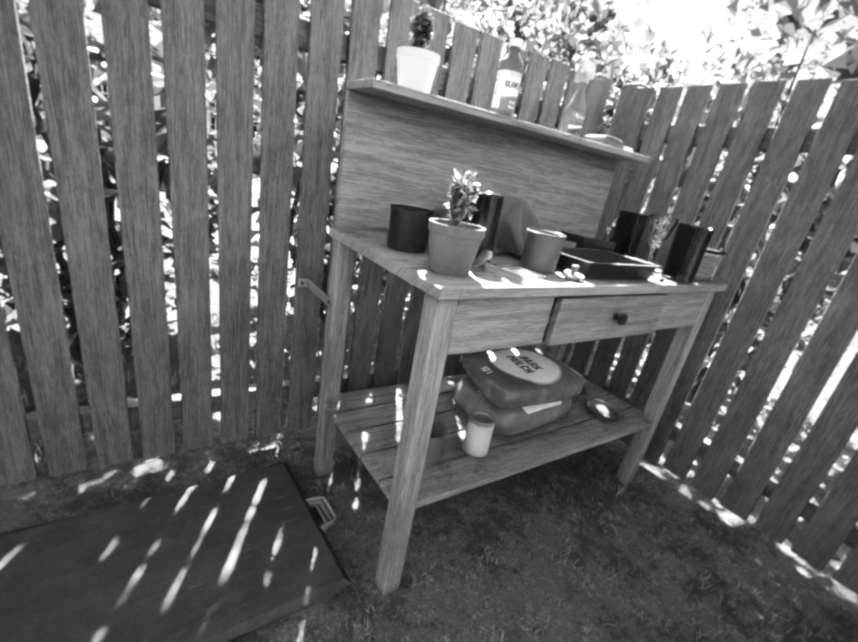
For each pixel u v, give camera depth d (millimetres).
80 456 1269
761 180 1456
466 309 869
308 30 1159
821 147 1326
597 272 1109
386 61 1281
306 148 1258
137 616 949
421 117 1198
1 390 1103
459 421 1410
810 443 1399
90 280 1110
